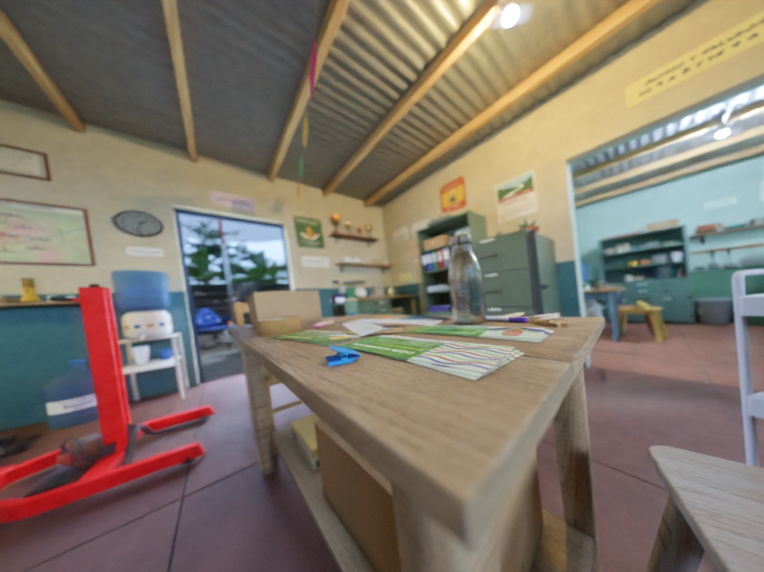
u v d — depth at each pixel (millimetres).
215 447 965
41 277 1372
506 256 1363
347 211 2825
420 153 2086
